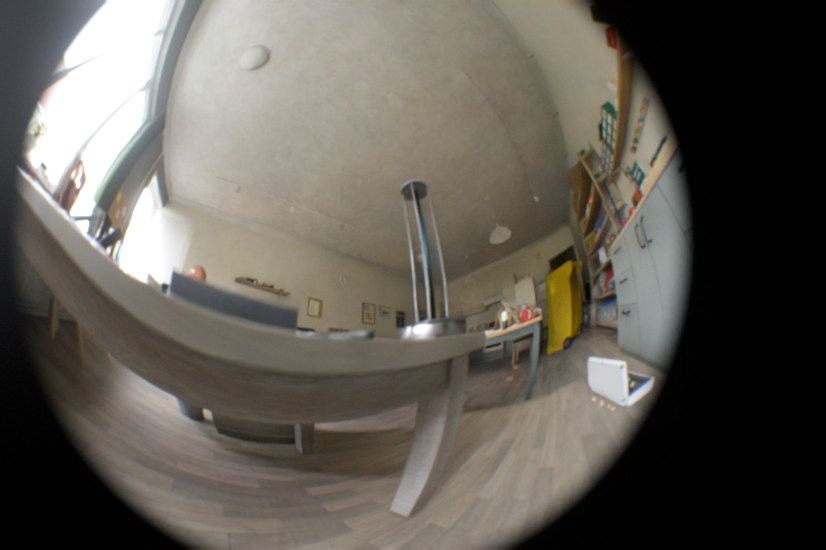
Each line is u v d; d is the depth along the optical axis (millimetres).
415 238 3986
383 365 200
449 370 320
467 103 1465
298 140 2142
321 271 4242
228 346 126
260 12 462
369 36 959
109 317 52
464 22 457
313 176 2676
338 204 3192
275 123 1893
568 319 1138
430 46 945
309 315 3723
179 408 446
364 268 4911
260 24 635
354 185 2818
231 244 3335
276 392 165
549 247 3314
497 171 2225
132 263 1736
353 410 200
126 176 797
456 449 449
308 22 761
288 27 780
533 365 744
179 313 109
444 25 615
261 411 143
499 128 1598
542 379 736
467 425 735
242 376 153
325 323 3847
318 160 2429
